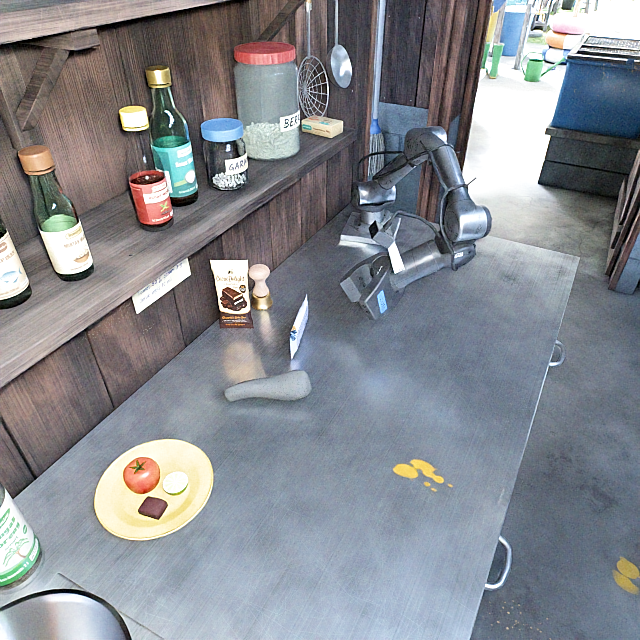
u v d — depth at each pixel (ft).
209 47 2.988
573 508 5.545
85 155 2.477
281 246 4.447
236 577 2.375
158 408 3.187
